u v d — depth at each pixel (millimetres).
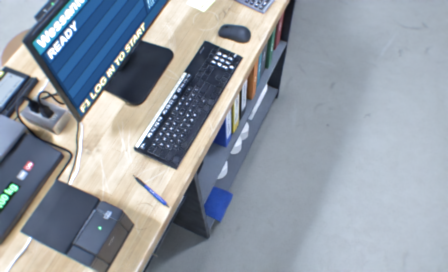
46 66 878
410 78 2454
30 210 1085
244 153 2112
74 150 1167
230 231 2026
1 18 2662
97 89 1095
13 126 1094
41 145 1115
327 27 2636
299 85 2428
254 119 2205
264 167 2185
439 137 2271
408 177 2161
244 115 1752
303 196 2111
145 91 1241
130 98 1229
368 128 2296
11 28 2623
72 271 1014
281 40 1942
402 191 2125
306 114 2337
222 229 2030
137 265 1021
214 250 1983
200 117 1194
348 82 2439
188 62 1312
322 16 2680
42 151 1112
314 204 2091
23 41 799
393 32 2619
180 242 2000
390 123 2311
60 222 930
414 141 2259
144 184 1109
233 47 1340
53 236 916
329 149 2235
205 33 1367
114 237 960
